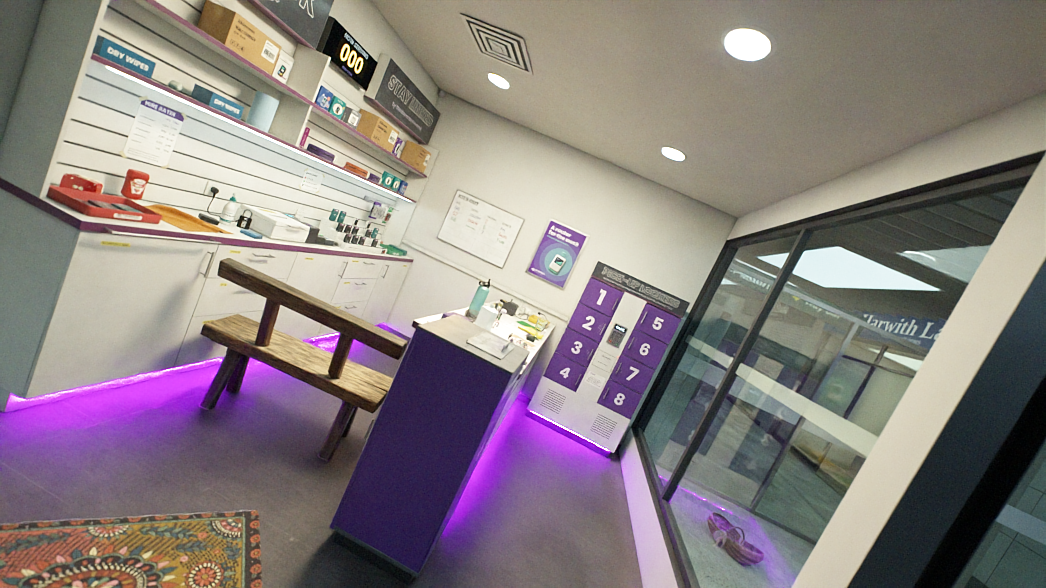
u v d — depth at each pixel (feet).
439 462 5.485
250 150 8.491
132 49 5.993
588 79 8.719
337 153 10.907
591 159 13.821
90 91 5.770
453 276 14.703
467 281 14.638
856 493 4.301
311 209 10.935
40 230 5.255
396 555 5.640
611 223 13.828
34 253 5.285
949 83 4.799
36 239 5.270
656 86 7.766
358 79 10.182
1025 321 3.608
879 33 4.580
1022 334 3.616
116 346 6.245
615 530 9.352
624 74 7.866
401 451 5.556
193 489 5.658
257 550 5.217
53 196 5.316
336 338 12.668
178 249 6.475
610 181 13.767
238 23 6.575
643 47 6.774
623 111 9.460
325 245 10.233
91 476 5.203
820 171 8.079
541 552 7.559
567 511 9.223
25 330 5.364
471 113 14.329
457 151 14.465
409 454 5.541
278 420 7.816
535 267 14.233
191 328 7.357
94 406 6.246
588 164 13.843
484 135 14.301
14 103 5.180
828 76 5.549
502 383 5.309
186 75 6.791
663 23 6.001
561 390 13.014
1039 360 3.607
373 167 12.645
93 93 5.809
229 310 7.986
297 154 9.676
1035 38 3.891
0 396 5.495
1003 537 14.903
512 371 5.335
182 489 5.586
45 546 4.279
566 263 14.074
